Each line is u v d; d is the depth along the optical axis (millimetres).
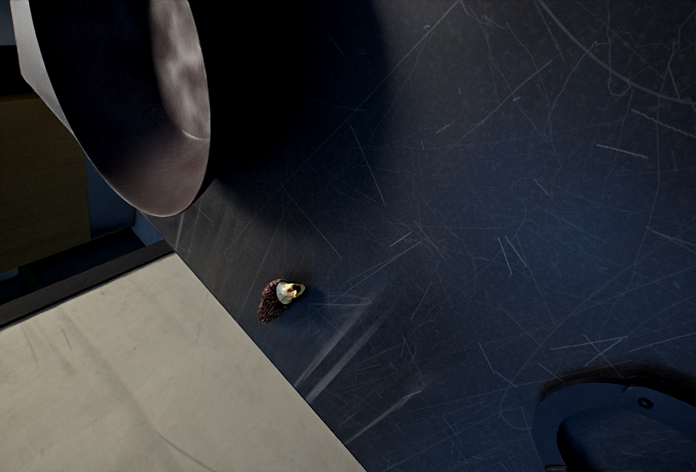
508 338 192
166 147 287
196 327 1103
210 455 921
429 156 182
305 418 1065
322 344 285
